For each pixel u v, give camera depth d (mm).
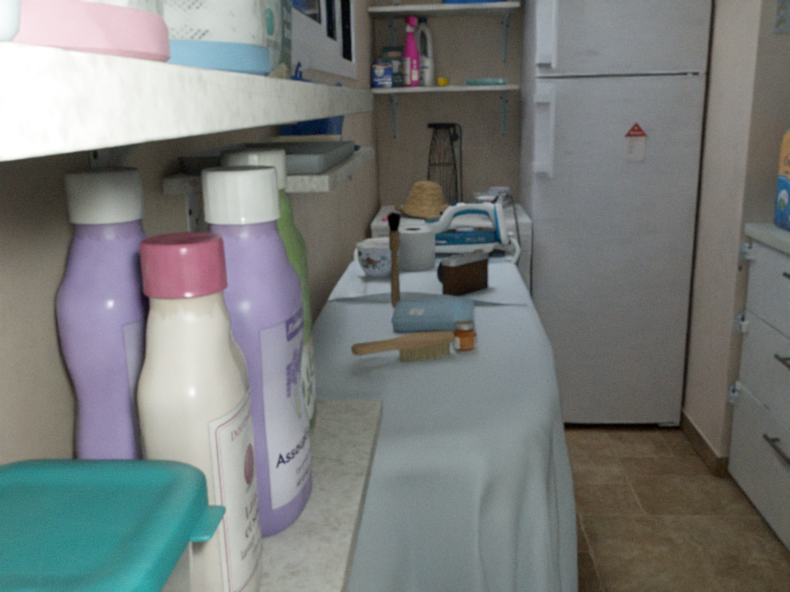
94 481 384
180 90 203
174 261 415
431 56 3199
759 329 2369
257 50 426
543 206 2839
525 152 3126
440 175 3142
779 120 2343
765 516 2313
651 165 2767
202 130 222
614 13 2646
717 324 2644
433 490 923
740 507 2447
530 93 2926
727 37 2533
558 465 1177
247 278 518
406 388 1120
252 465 477
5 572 310
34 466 395
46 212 593
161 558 316
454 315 1394
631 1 2632
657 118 2725
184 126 206
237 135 1135
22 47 128
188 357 420
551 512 1048
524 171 3171
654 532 2320
